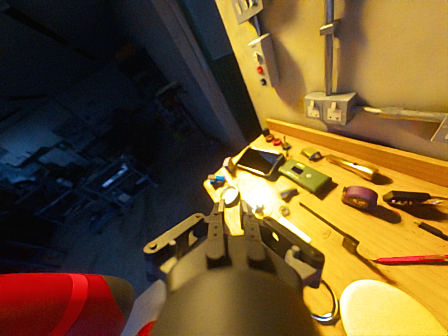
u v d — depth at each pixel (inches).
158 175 116.67
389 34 11.36
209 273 2.28
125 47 98.25
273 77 22.27
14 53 83.64
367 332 10.29
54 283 9.60
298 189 20.89
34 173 212.28
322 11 13.62
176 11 44.15
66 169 227.69
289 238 4.49
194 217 5.46
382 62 12.70
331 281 13.45
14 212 127.45
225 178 29.79
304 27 15.65
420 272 11.54
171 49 56.11
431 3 9.20
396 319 10.10
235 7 19.04
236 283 2.04
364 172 17.14
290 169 22.20
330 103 17.31
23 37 77.73
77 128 211.55
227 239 4.39
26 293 8.25
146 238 74.35
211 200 70.78
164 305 2.26
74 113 204.08
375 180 17.17
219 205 6.60
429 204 13.80
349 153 20.36
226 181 29.05
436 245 12.04
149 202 95.97
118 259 73.69
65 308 9.53
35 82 127.42
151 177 106.52
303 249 4.06
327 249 15.07
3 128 177.78
